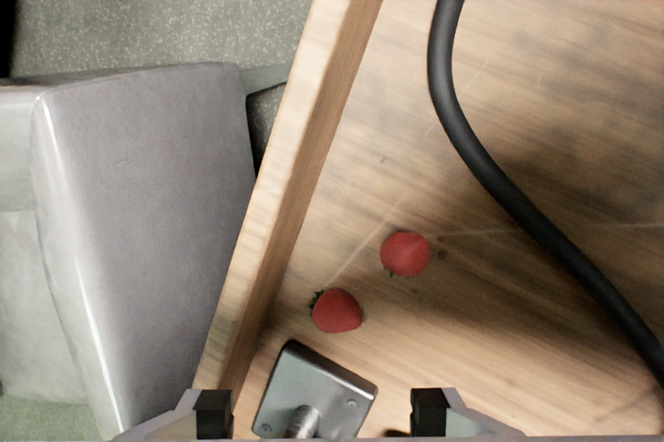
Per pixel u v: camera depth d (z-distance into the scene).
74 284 0.664
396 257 0.259
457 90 0.252
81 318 0.678
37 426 1.960
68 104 0.627
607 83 0.232
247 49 1.285
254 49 1.280
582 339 0.268
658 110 0.229
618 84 0.231
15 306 1.051
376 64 0.259
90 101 0.654
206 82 0.874
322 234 0.296
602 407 0.276
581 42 0.230
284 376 0.317
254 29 1.266
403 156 0.269
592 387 0.274
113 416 0.718
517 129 0.248
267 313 0.313
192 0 1.292
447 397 0.172
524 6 0.233
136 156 0.724
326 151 0.273
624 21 0.223
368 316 0.302
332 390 0.310
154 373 0.762
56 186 0.630
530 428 0.292
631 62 0.227
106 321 0.684
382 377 0.311
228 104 0.939
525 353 0.280
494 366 0.287
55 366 1.079
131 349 0.720
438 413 0.165
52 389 1.135
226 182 0.932
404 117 0.263
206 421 0.162
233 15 1.271
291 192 0.249
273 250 0.265
